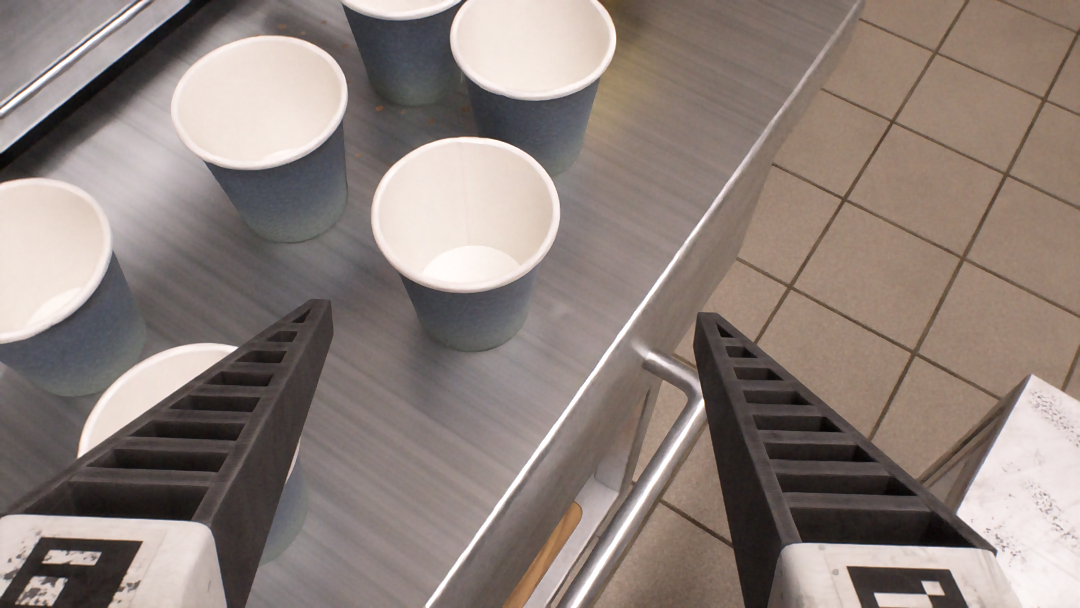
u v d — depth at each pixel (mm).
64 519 123
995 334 1377
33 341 286
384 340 345
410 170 316
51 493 129
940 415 1309
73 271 342
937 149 1560
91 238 325
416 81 389
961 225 1480
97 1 374
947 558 121
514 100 336
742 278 1424
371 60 385
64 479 132
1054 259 1448
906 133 1578
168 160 388
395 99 402
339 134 337
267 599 296
